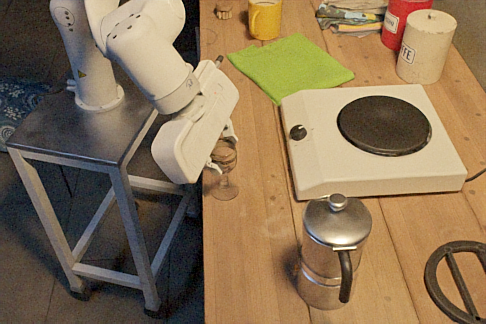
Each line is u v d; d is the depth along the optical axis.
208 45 1.245
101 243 1.938
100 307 1.748
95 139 1.246
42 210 1.417
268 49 1.219
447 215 0.860
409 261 0.797
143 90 0.730
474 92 1.095
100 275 1.599
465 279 0.772
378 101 0.963
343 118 0.930
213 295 0.761
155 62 0.697
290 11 1.355
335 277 0.685
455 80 1.127
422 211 0.867
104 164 1.202
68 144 1.235
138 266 1.492
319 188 0.852
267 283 0.774
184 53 2.847
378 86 1.017
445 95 1.090
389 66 1.169
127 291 1.790
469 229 0.838
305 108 0.973
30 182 1.336
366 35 1.259
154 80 0.709
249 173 0.937
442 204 0.877
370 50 1.217
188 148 0.755
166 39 0.713
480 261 0.794
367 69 1.162
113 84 1.320
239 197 0.897
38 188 1.366
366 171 0.853
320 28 1.295
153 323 1.702
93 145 1.231
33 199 1.390
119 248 1.920
